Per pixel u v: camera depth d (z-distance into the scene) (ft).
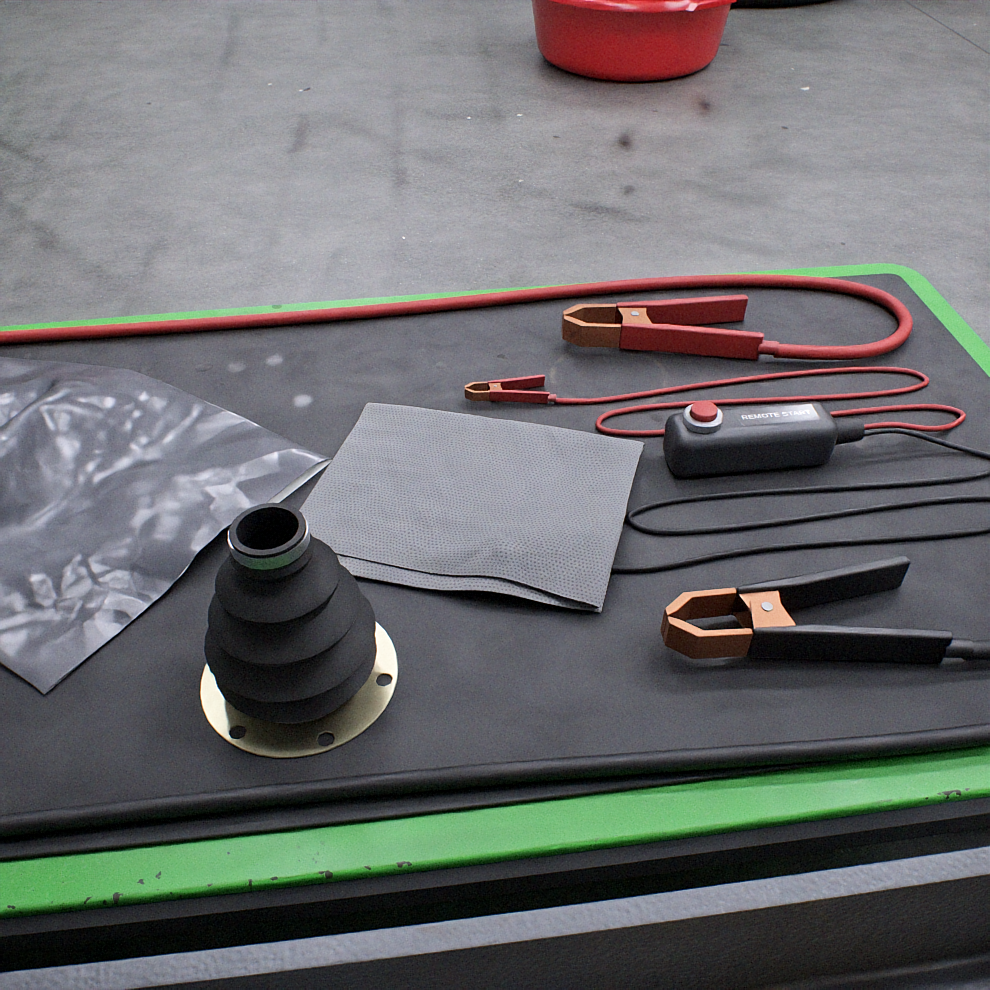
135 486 1.933
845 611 1.725
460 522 1.880
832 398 2.193
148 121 5.018
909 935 1.179
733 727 1.545
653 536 1.872
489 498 1.934
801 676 1.619
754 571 1.801
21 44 6.059
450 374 2.283
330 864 1.386
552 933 1.060
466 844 1.408
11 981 1.020
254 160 4.617
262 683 1.462
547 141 4.761
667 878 1.939
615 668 1.635
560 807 1.452
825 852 1.977
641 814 1.442
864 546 1.848
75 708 1.578
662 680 1.615
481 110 5.080
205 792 1.429
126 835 1.409
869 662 1.639
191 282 3.744
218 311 2.524
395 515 1.899
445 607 1.740
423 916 1.885
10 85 5.480
